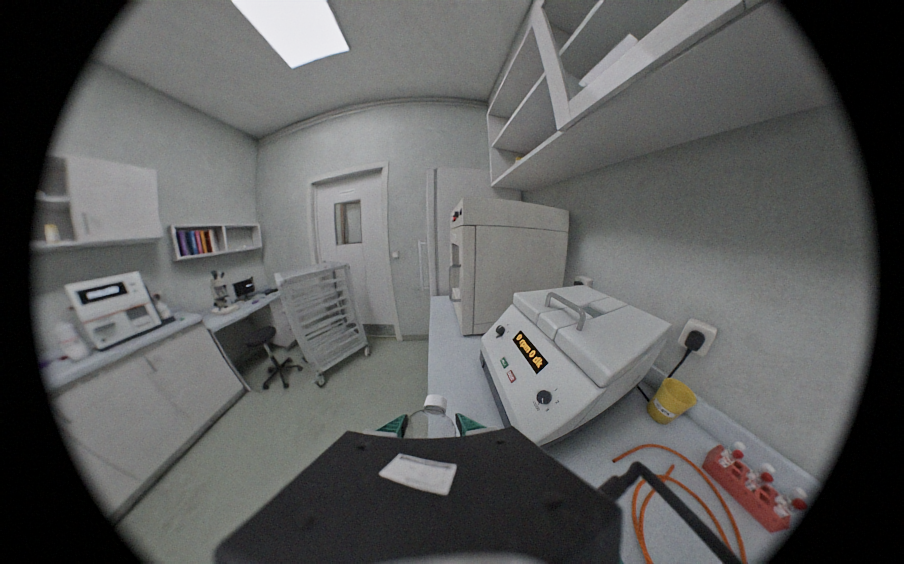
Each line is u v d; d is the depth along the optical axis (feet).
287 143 3.147
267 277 4.407
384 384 3.741
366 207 4.756
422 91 3.347
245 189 2.818
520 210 1.542
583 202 1.586
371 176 4.481
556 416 0.453
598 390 0.392
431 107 3.788
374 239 5.090
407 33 1.284
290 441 1.369
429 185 2.786
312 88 1.975
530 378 0.713
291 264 4.522
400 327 5.794
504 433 0.244
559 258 1.752
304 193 3.948
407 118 3.823
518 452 0.169
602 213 1.323
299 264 4.592
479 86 3.157
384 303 5.729
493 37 1.420
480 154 4.517
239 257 2.995
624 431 0.434
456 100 3.691
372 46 1.425
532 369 0.745
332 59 1.403
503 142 2.241
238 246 2.923
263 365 2.915
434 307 2.710
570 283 2.012
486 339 1.288
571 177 1.683
